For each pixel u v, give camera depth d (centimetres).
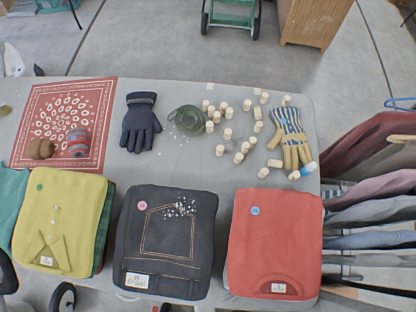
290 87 178.7
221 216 71.7
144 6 214.2
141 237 59.1
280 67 185.8
